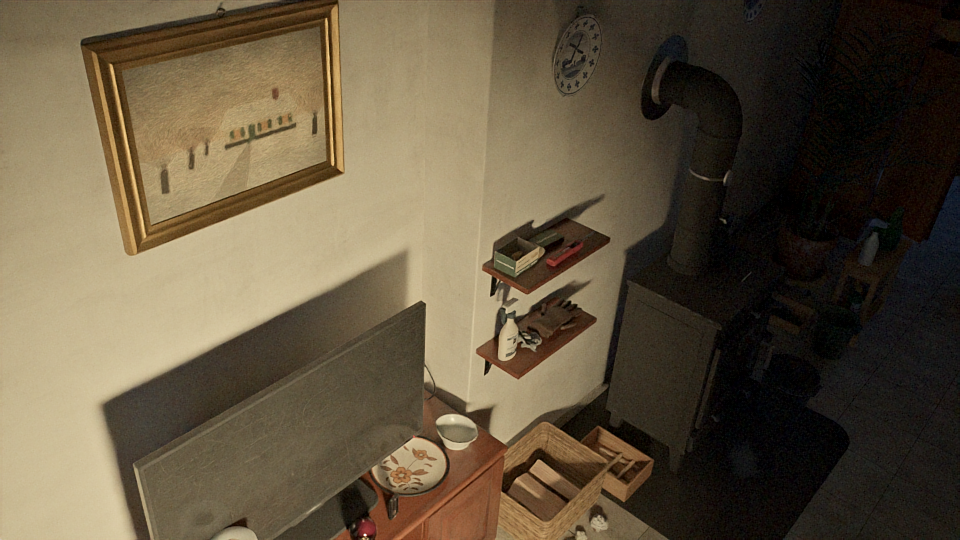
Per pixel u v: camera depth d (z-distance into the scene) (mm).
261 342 2293
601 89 2678
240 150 1943
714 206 3005
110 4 1599
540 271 2541
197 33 1723
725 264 3241
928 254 5050
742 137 3839
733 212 4912
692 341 3020
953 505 3345
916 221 4833
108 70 1618
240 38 1814
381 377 2360
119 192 1743
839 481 3413
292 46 1936
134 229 1801
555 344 2782
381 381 2369
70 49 1576
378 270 2559
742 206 4994
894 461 3532
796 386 3505
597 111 2716
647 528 3142
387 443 2529
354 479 2470
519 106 2364
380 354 2311
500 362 2683
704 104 2835
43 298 1741
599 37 2496
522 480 3134
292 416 2125
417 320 2383
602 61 2612
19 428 1825
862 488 3389
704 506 3244
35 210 1651
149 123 1737
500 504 3026
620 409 3418
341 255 2399
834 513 3267
